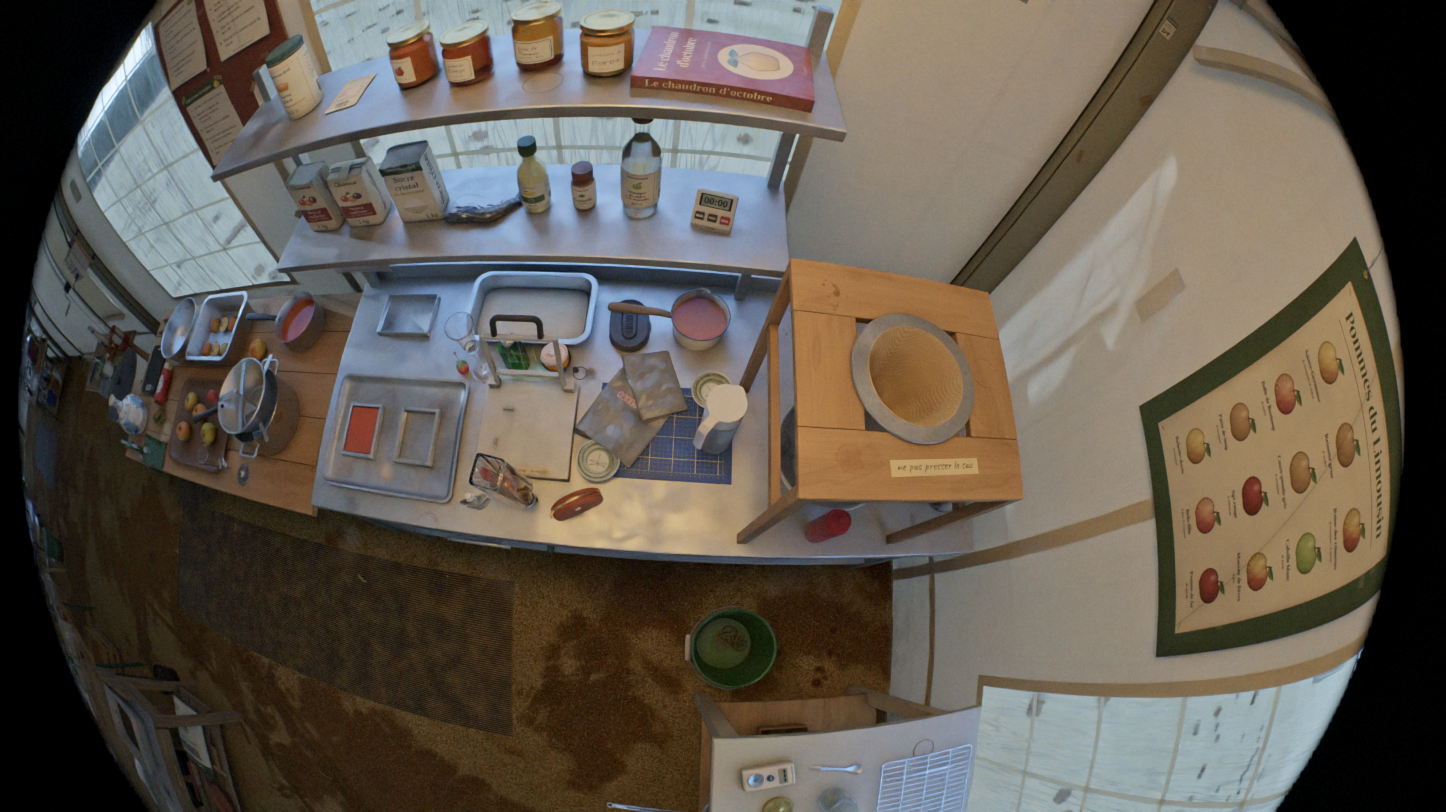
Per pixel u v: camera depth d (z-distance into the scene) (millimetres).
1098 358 957
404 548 1799
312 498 1032
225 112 624
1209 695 436
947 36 703
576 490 1137
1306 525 305
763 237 910
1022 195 1062
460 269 1260
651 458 1179
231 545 1621
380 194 803
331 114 532
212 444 1089
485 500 1076
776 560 1734
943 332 783
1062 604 988
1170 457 691
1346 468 216
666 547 1118
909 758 968
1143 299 788
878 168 1087
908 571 1866
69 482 1209
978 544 1423
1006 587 1244
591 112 563
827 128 581
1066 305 1074
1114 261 875
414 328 1221
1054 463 1109
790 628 1882
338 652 1583
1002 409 756
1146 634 679
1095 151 807
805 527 1157
